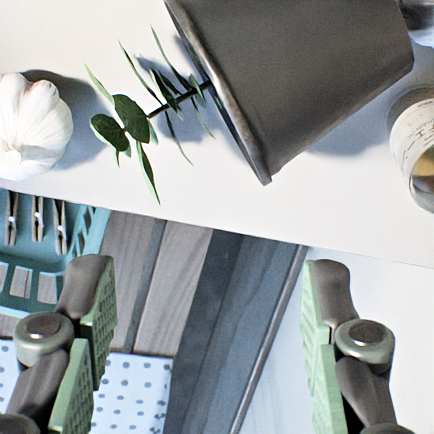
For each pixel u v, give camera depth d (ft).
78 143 1.561
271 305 4.066
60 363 0.696
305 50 1.202
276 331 3.966
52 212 3.226
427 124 1.403
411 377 2.479
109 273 0.826
